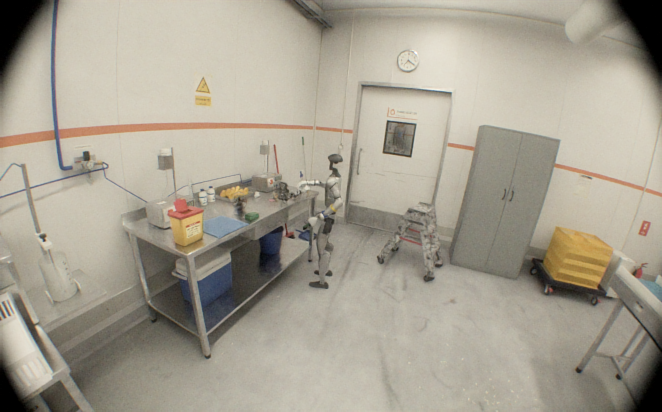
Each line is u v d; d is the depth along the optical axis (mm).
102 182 1415
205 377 1495
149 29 1404
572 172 2767
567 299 2580
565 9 1954
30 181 1000
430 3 2752
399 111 3560
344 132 3852
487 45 2759
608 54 2141
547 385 1513
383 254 3156
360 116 3799
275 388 1502
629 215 2537
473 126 3137
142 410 1184
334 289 2586
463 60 2935
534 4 2105
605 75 2243
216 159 2333
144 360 1510
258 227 1906
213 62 1999
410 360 1799
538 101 2715
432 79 3160
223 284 1983
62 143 1128
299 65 3218
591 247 2358
